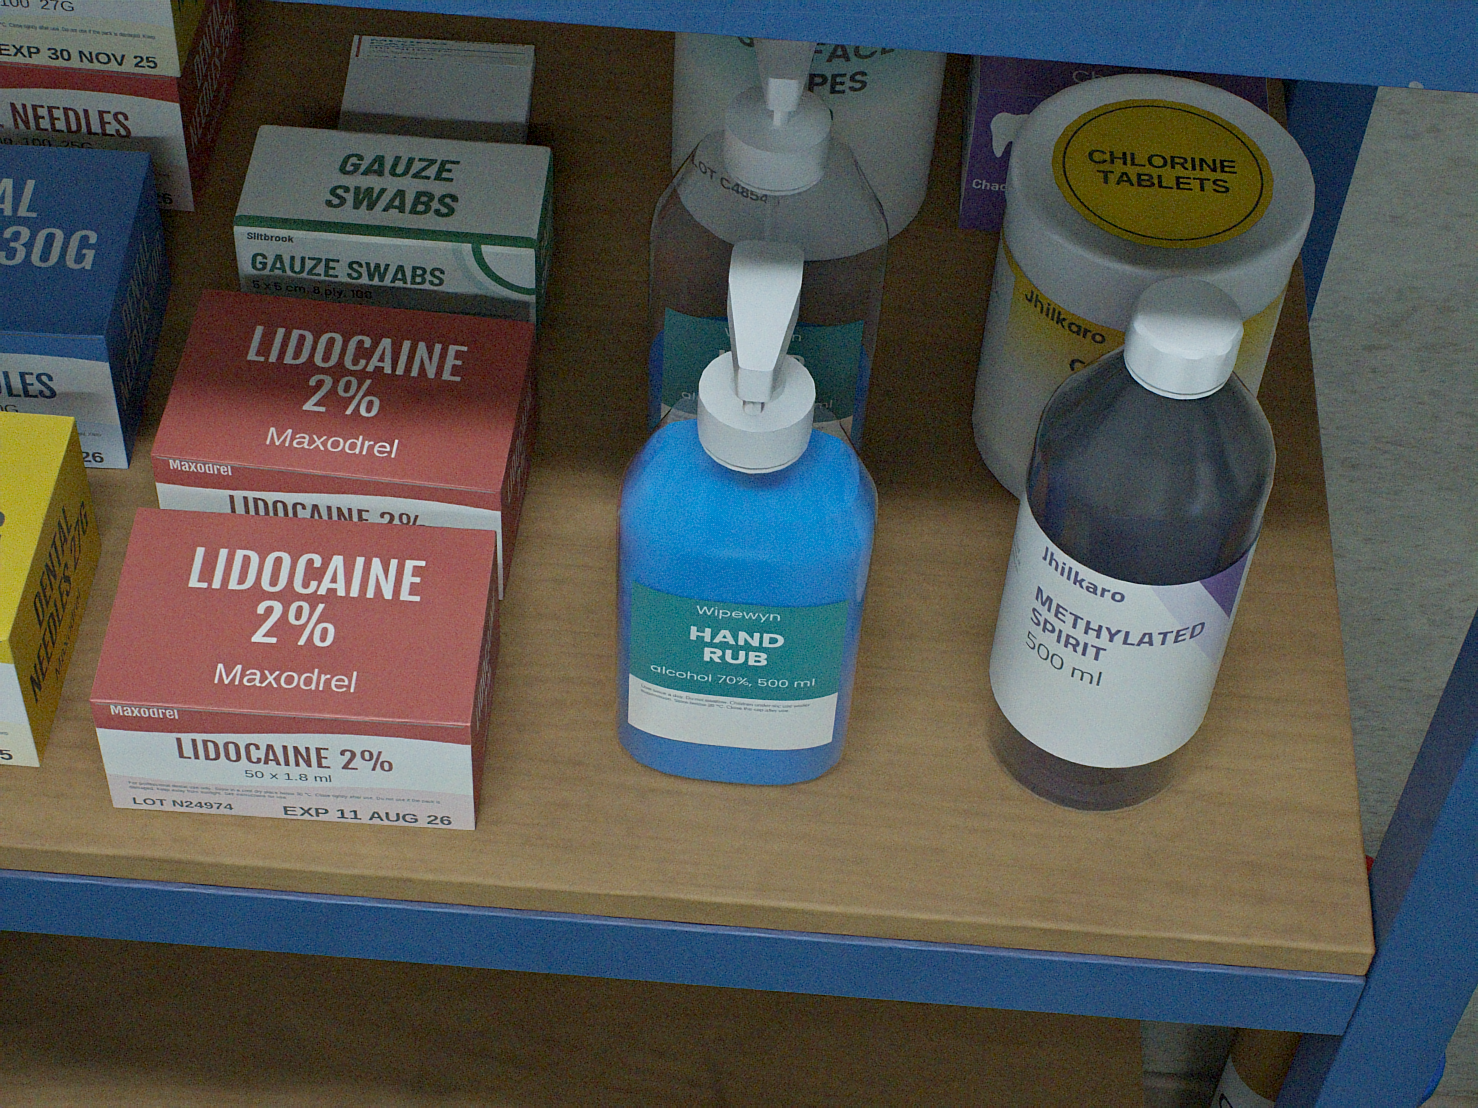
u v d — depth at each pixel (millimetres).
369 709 835
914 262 1060
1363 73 593
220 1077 1283
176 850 867
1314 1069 943
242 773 857
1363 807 1588
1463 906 838
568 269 1048
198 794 868
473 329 944
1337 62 591
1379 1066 914
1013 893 872
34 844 866
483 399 922
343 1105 1277
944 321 1040
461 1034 1305
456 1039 1303
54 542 879
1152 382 765
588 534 962
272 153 1007
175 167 1042
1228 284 879
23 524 864
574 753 899
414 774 854
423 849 872
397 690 840
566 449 987
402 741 841
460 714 835
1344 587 1438
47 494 872
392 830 876
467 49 1118
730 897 866
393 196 993
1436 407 1330
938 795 895
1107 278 880
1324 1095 931
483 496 899
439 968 1328
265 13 1140
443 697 839
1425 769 824
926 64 1006
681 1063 1300
